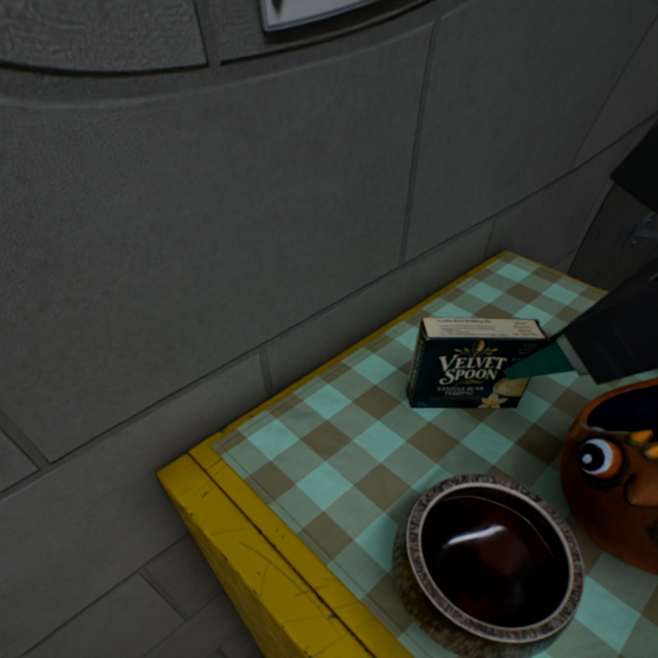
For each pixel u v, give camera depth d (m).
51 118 0.209
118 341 0.295
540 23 0.421
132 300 0.285
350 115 0.319
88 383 0.298
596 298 0.557
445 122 0.397
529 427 0.416
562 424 0.418
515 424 0.419
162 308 0.305
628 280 0.286
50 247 0.233
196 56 0.234
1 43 0.196
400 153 0.379
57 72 0.206
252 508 0.364
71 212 0.231
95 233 0.245
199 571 0.567
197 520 0.358
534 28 0.418
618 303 0.235
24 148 0.208
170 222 0.272
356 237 0.404
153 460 0.387
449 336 0.366
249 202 0.303
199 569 0.564
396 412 0.431
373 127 0.341
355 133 0.332
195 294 0.317
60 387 0.284
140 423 0.352
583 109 0.572
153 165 0.245
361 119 0.328
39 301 0.245
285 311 0.395
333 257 0.398
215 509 0.364
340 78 0.297
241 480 0.382
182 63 0.231
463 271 0.600
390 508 0.361
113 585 0.452
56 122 0.211
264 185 0.304
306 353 0.454
